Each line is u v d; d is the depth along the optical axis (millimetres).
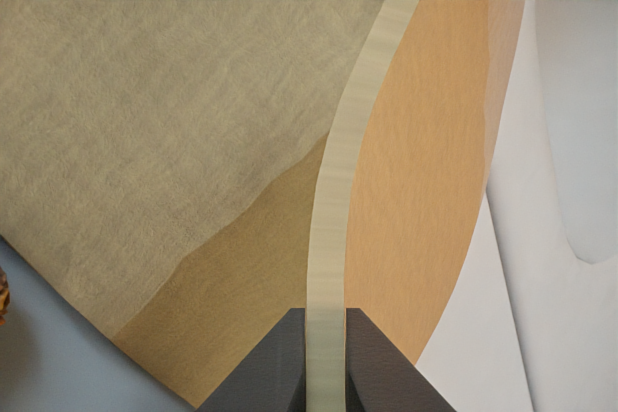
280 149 255
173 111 235
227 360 281
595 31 574
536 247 405
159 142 235
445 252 208
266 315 277
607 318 474
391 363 111
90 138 224
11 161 214
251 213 258
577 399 480
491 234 378
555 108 544
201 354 275
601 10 583
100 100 224
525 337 427
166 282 254
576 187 506
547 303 427
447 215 198
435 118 167
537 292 417
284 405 102
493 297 394
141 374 274
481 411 417
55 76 217
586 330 462
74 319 252
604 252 469
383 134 144
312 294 126
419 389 105
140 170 235
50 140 219
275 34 246
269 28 245
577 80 555
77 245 231
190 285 259
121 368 269
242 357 283
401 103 148
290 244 268
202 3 234
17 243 221
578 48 569
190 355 273
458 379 395
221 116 242
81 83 220
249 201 256
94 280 239
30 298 241
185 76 235
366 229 146
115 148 229
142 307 252
